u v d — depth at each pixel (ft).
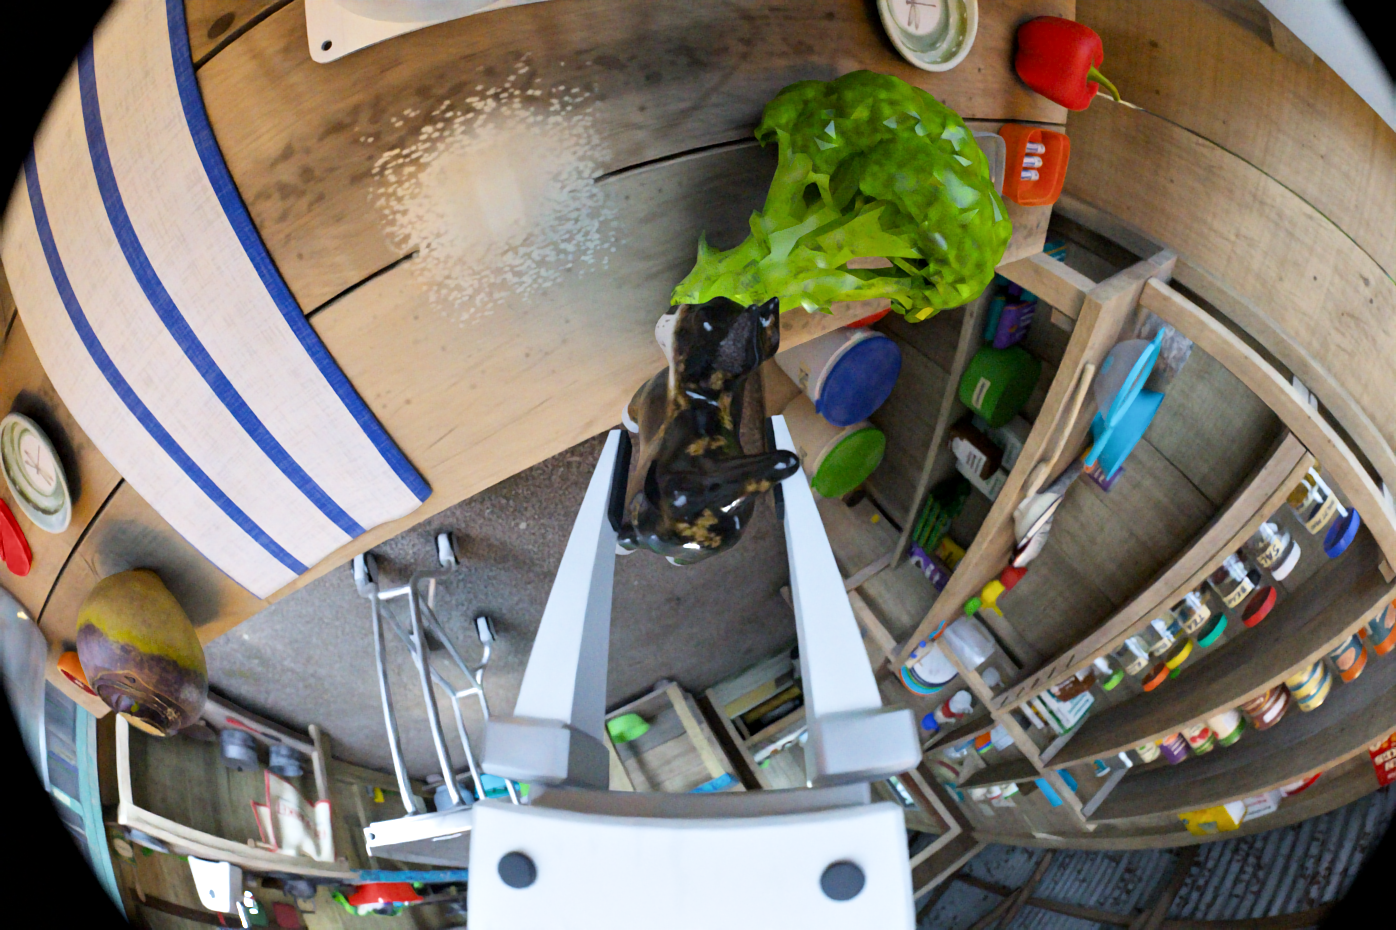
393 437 0.744
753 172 0.779
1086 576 3.590
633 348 0.912
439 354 0.706
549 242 0.691
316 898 2.926
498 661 6.198
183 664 0.410
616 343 0.885
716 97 0.648
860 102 0.462
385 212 0.513
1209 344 1.340
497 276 0.681
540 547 5.138
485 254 0.646
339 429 0.653
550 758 0.221
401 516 0.812
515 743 0.227
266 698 4.017
